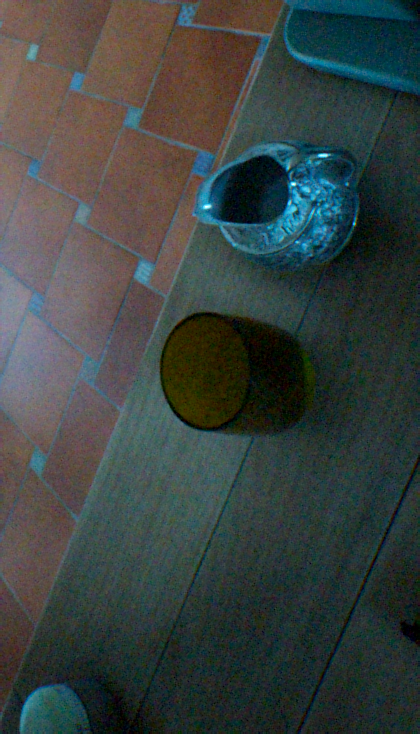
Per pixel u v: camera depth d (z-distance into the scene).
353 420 0.486
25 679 0.667
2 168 2.613
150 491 0.605
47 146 2.427
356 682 0.446
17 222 2.458
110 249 2.062
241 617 0.515
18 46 2.726
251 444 0.542
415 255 0.479
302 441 0.510
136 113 2.111
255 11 1.844
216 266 0.606
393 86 0.497
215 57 1.916
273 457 0.525
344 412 0.492
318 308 0.525
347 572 0.466
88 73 2.340
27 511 2.077
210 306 0.601
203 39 1.967
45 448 2.079
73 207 2.239
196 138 1.901
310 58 0.540
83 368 2.033
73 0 2.508
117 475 0.638
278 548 0.506
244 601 0.516
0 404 2.295
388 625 0.440
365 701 0.440
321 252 0.488
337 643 0.462
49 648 0.653
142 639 0.577
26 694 0.662
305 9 0.541
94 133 2.243
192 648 0.540
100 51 2.318
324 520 0.485
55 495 2.004
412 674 0.423
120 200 2.077
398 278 0.484
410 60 0.476
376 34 0.500
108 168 2.151
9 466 2.187
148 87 2.096
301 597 0.485
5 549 2.113
